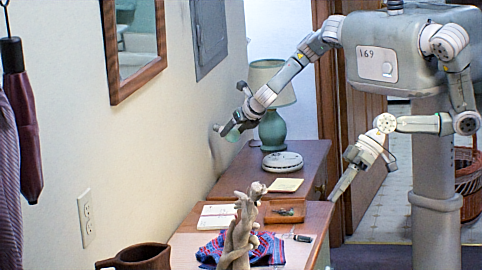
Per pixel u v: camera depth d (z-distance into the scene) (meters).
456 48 2.374
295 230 2.576
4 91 1.644
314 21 4.302
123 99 2.286
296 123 4.467
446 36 2.374
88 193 2.110
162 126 2.639
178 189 2.775
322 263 2.642
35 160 1.678
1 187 1.538
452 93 2.453
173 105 2.738
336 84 4.421
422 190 2.755
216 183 3.071
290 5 4.324
